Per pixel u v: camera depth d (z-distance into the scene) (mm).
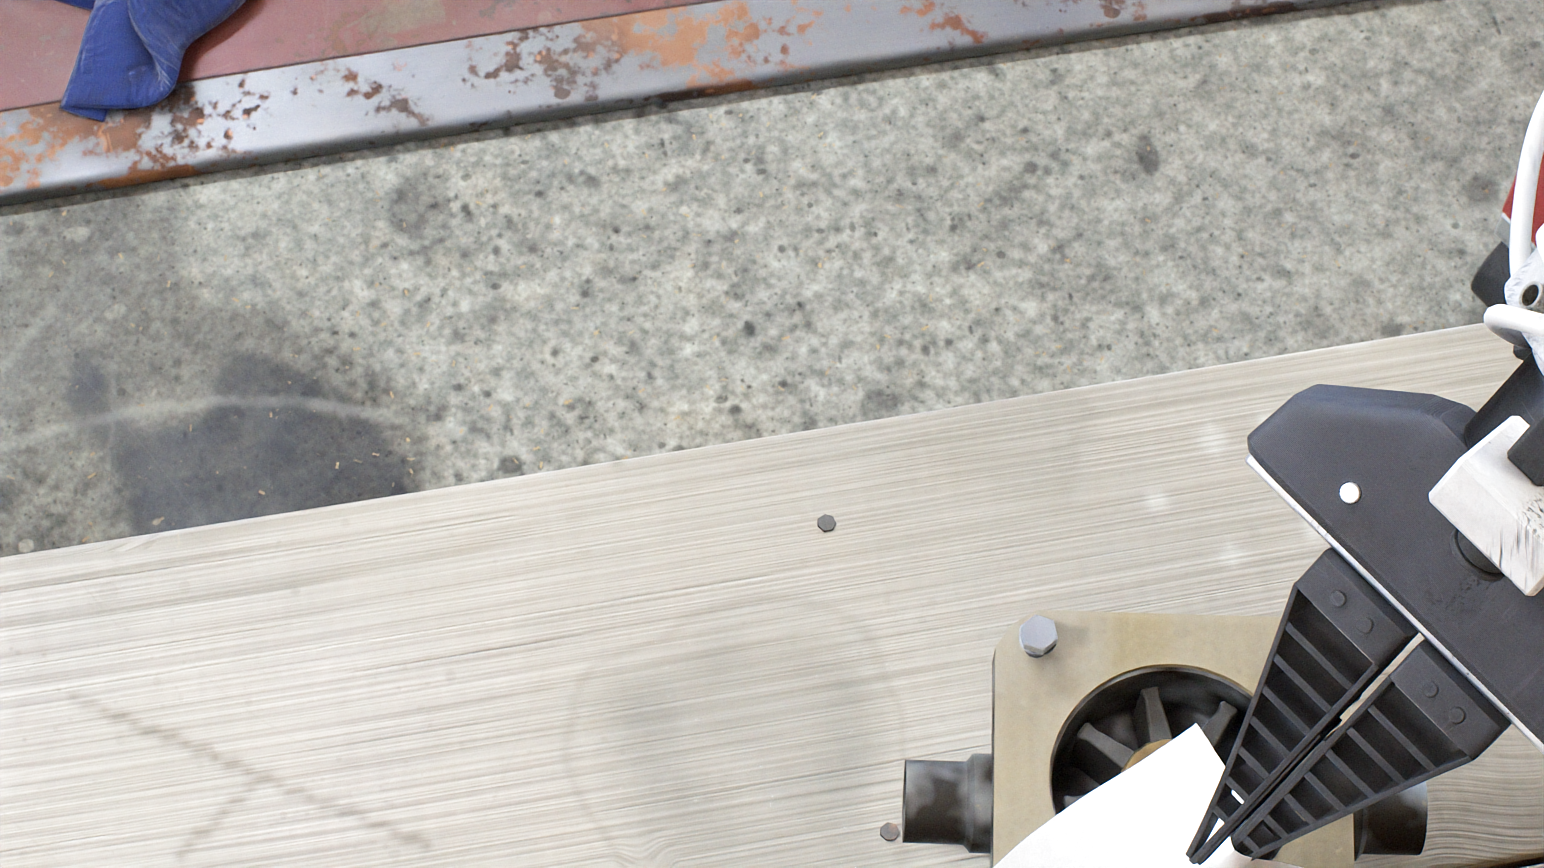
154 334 2074
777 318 2084
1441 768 981
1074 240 2107
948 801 1093
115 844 1137
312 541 1180
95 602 1170
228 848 1137
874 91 2145
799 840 1141
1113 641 1101
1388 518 973
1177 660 1099
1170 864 1045
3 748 1149
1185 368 2075
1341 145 2136
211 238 2100
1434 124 2143
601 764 1151
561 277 2092
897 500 1189
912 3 2151
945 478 1193
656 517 1186
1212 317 2088
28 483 2035
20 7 2141
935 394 2066
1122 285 2096
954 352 2077
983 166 2126
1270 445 985
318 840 1139
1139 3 2154
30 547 2019
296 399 2059
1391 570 974
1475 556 905
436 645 1166
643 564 1179
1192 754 1052
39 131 2108
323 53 2130
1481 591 964
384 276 2091
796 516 1187
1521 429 909
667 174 2121
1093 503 1190
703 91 2131
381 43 2134
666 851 1139
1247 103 2146
